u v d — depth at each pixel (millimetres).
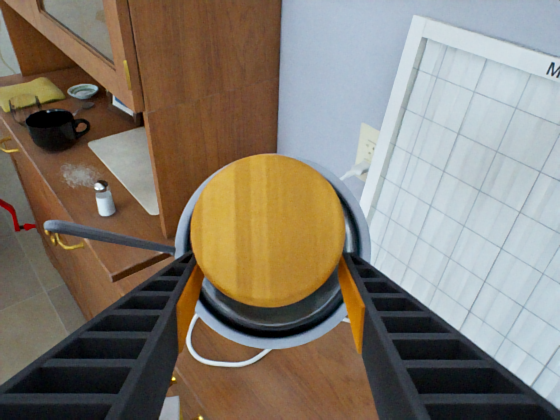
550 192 574
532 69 550
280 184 150
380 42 737
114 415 80
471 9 603
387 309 133
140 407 92
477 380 99
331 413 696
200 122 903
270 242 146
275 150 1079
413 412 83
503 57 572
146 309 131
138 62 763
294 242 146
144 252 969
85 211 1068
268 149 1063
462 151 657
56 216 1353
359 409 703
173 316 122
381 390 107
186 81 837
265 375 742
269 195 149
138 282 888
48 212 1506
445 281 735
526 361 653
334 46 819
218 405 699
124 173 1191
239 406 699
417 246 747
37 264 2082
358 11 749
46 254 2134
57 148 1245
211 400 705
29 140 1308
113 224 1035
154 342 104
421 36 650
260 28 882
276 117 1027
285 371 749
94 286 1274
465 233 690
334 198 149
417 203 732
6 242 2186
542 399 87
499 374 96
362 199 811
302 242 146
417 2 660
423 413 82
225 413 689
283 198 149
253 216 147
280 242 146
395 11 694
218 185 150
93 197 1111
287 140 1038
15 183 2563
